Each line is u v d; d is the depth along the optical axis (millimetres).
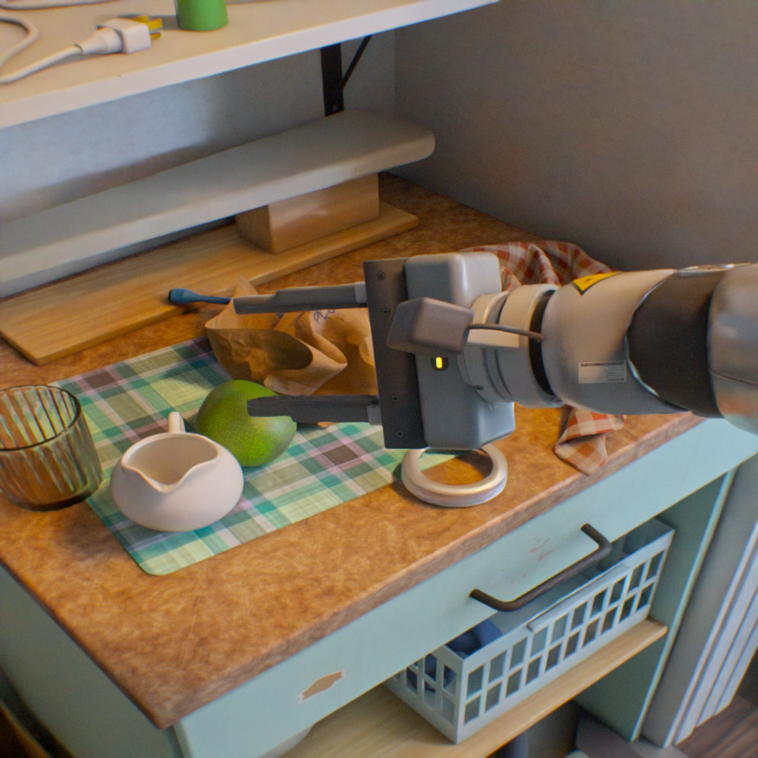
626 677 1454
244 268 1055
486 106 1102
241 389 814
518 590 892
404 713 1216
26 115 661
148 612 716
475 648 1260
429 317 421
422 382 504
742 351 364
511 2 1002
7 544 769
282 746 1153
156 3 802
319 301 536
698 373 433
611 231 1070
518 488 810
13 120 658
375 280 506
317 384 870
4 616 1021
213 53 716
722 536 1178
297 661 729
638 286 458
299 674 743
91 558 757
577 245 1117
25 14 785
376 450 845
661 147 967
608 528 931
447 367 496
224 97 1061
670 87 924
